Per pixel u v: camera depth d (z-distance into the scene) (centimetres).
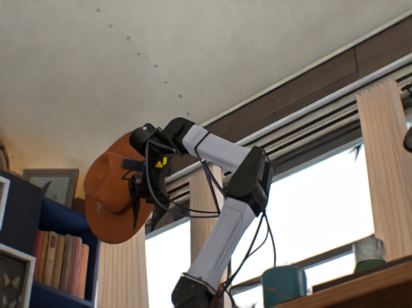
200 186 223.1
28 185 242.8
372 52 201.6
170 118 247.6
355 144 202.9
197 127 171.4
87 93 251.8
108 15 227.3
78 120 261.0
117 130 258.4
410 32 195.1
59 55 242.2
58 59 243.5
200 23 223.2
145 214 233.9
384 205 175.6
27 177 268.1
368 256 158.4
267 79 226.3
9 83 255.0
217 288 153.6
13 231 231.1
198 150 169.3
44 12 229.7
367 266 156.6
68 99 255.5
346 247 190.0
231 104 235.0
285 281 132.3
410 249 168.2
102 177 239.7
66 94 254.1
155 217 178.0
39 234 240.0
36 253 236.1
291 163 214.1
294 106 214.1
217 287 153.4
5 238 227.8
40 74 249.7
